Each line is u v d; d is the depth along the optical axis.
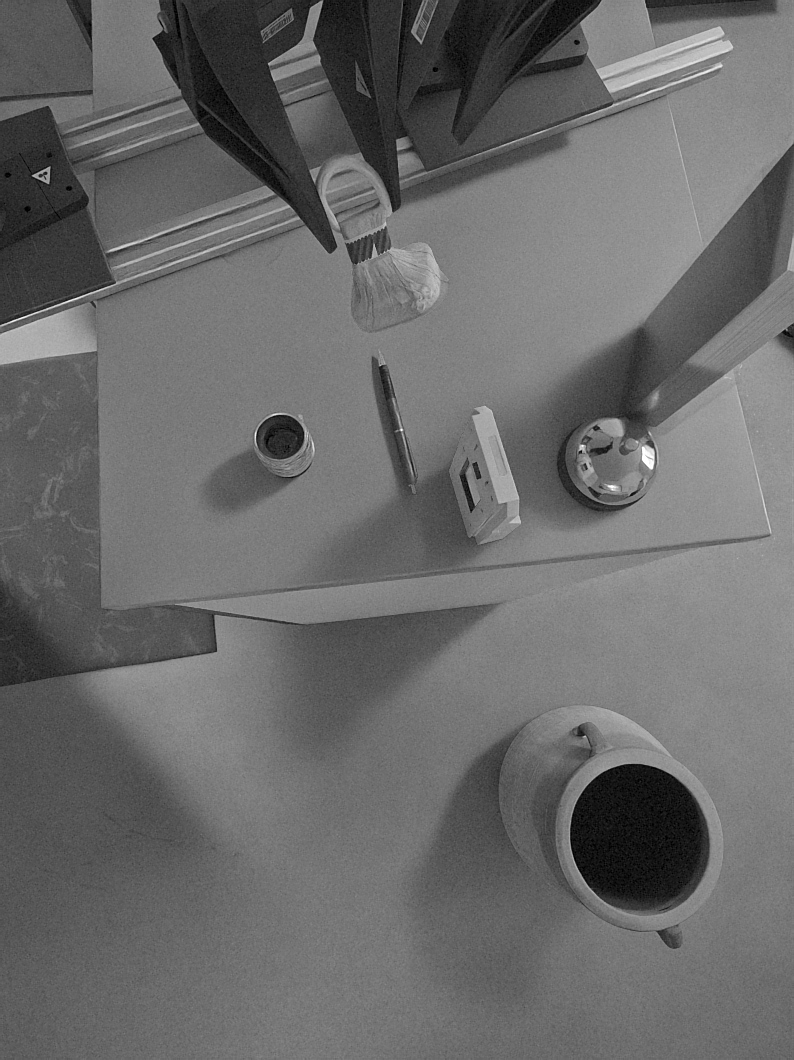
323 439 0.507
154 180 0.553
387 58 0.221
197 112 0.242
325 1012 1.254
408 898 1.300
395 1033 1.249
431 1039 1.248
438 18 0.250
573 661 1.405
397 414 0.502
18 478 1.462
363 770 1.349
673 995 1.272
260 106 0.208
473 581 0.633
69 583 1.414
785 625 1.431
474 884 1.307
